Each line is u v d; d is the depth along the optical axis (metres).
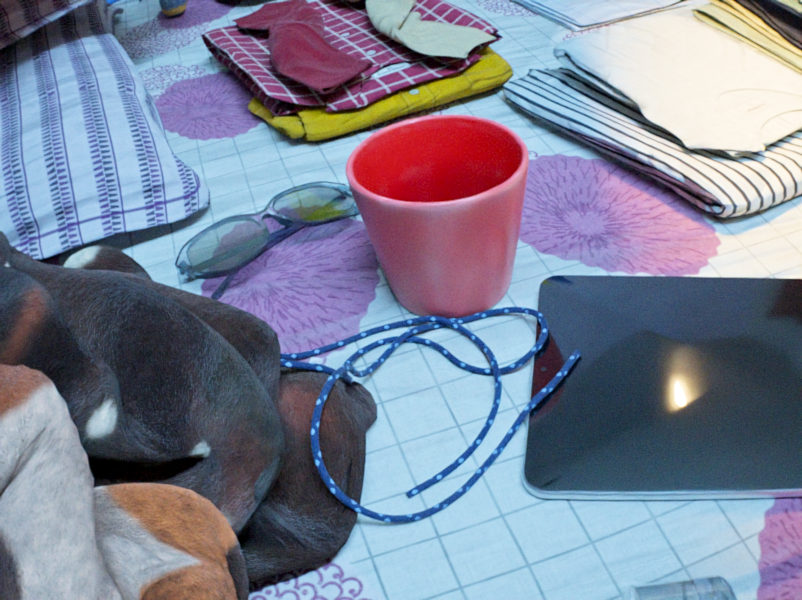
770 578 0.370
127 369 0.411
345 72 0.730
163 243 0.653
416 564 0.408
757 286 0.521
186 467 0.418
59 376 0.393
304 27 0.767
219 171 0.727
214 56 0.899
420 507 0.436
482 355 0.517
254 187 0.697
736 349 0.481
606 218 0.610
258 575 0.390
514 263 0.582
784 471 0.408
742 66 0.715
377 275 0.589
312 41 0.762
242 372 0.406
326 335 0.548
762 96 0.677
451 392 0.497
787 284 0.518
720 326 0.498
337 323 0.555
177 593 0.331
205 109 0.836
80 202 0.639
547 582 0.391
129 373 0.410
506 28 0.903
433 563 0.408
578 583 0.388
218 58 0.879
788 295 0.510
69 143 0.656
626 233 0.593
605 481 0.423
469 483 0.439
